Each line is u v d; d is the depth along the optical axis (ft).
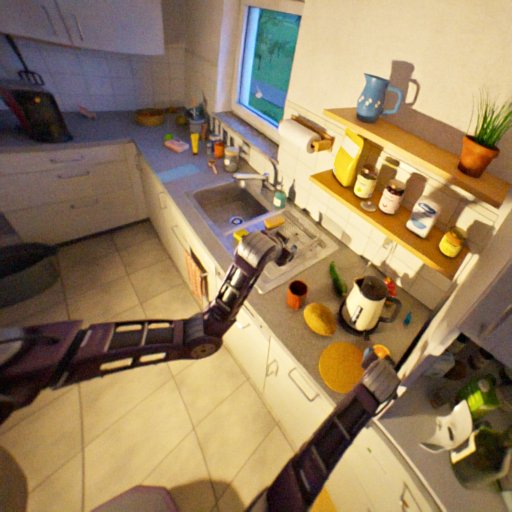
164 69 7.188
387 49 3.374
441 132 3.206
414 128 3.421
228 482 3.633
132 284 5.620
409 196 3.671
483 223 3.092
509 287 1.247
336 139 4.268
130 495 2.984
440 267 2.831
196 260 4.594
